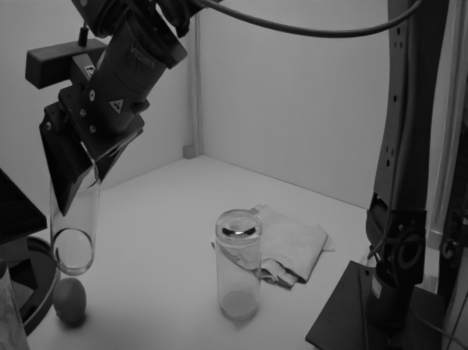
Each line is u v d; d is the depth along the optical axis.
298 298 0.482
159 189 0.892
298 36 0.786
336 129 0.765
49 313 0.424
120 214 0.752
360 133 0.717
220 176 0.974
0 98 0.582
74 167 0.253
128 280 0.525
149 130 1.001
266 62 0.881
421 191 0.276
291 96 0.845
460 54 0.474
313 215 0.731
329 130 0.781
